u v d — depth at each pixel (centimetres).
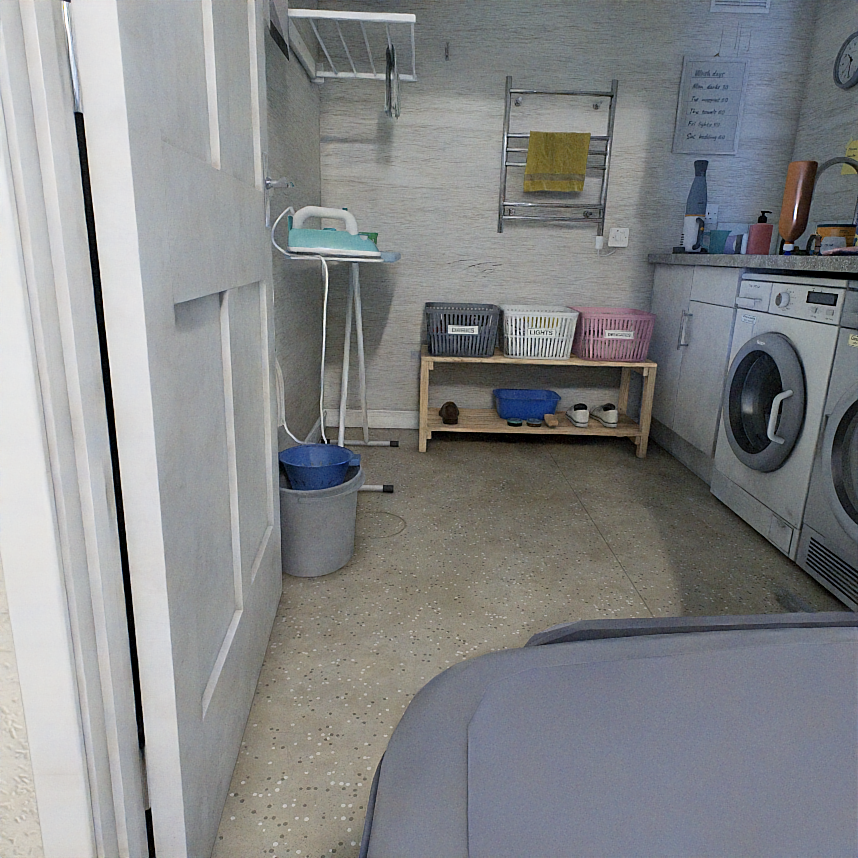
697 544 213.6
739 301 231.5
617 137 305.5
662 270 311.1
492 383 334.8
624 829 22.6
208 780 97.1
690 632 35.9
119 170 64.2
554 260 319.4
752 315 228.2
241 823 105.5
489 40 293.9
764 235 274.2
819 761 25.8
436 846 22.0
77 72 61.4
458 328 287.8
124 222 65.4
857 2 267.5
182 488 81.9
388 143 304.1
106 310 67.5
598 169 300.3
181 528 81.6
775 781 24.8
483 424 306.5
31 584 62.4
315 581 181.7
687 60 296.4
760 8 292.3
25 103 54.6
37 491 60.0
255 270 131.7
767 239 274.3
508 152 306.2
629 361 294.7
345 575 185.5
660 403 308.9
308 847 101.7
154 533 74.2
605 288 323.4
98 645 69.0
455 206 311.9
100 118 62.9
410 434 329.3
